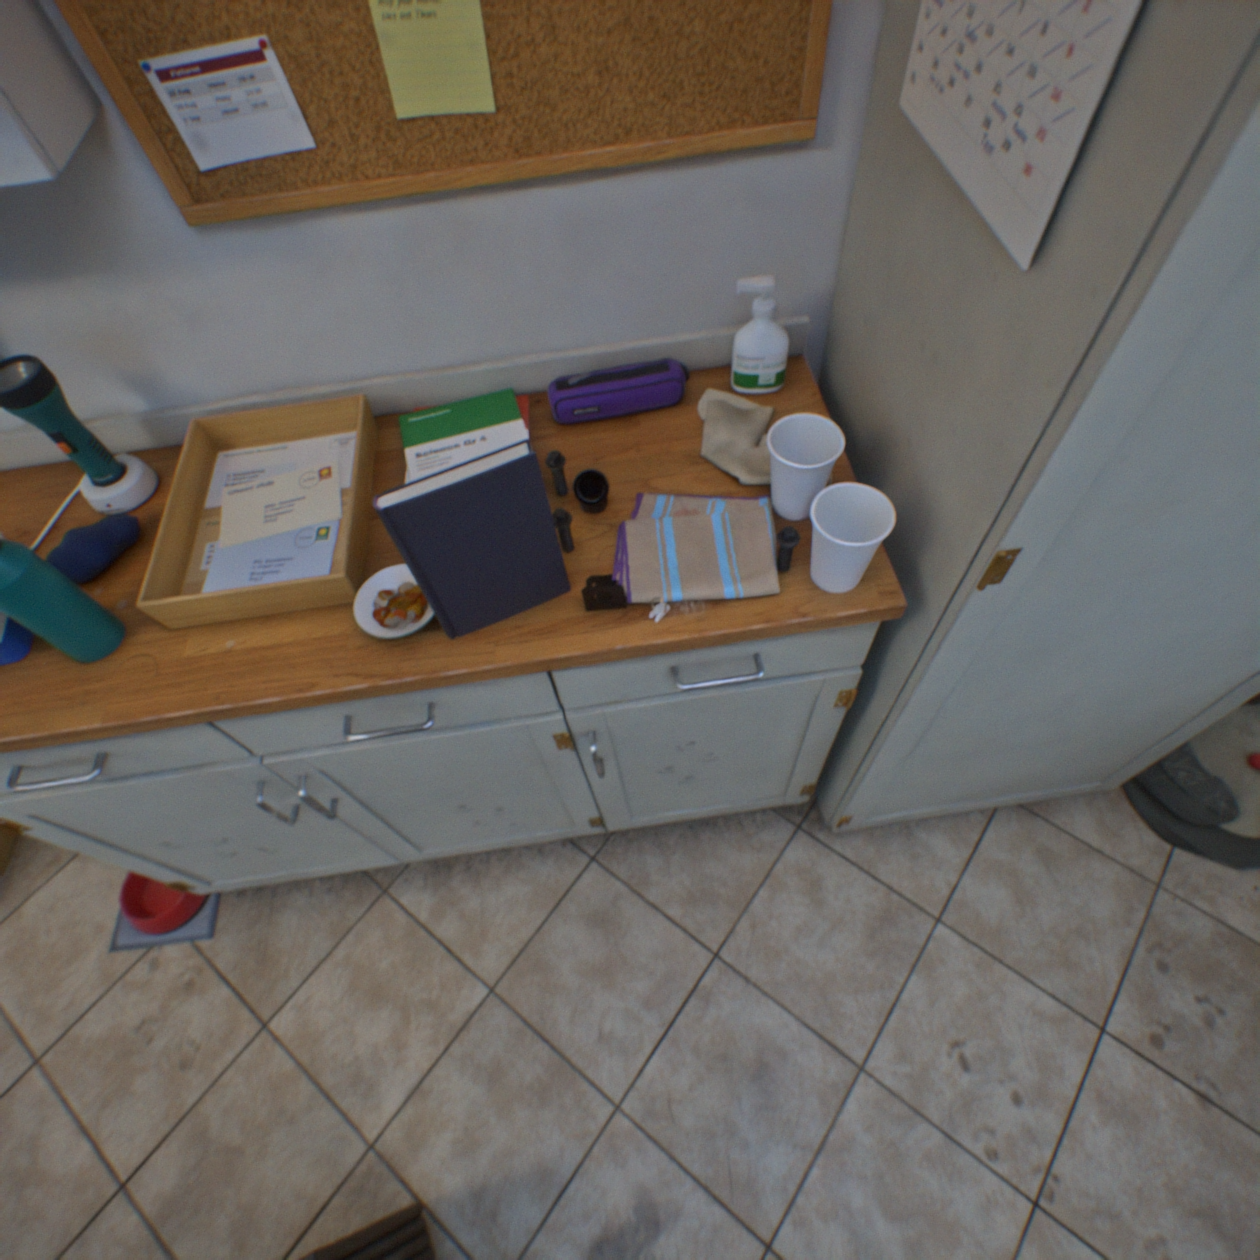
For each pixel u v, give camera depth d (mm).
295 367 1023
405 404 1068
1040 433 599
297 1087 1380
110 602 922
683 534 905
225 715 843
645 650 846
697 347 1052
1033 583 767
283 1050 1416
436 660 842
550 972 1458
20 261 855
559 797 1304
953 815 1571
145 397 1031
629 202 892
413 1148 1316
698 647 857
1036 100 524
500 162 819
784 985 1417
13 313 906
